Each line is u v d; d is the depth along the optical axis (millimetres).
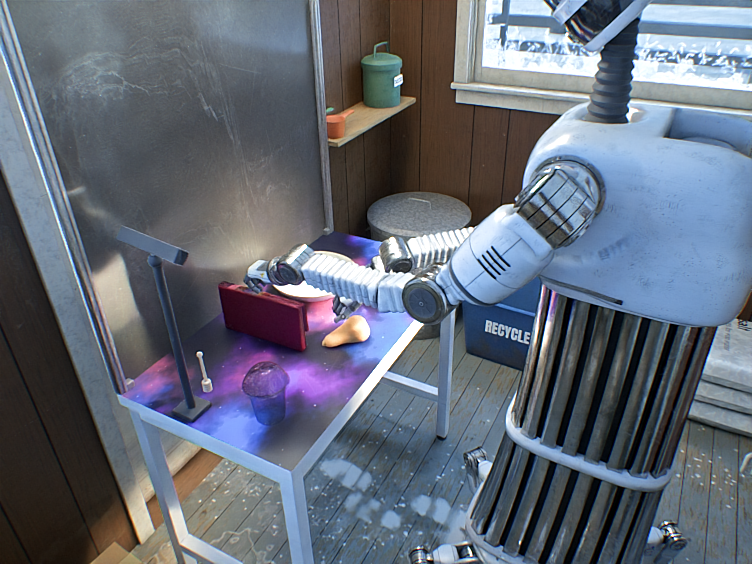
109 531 1749
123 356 1357
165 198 1359
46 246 1343
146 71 1233
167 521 1597
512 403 1372
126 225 1279
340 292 1181
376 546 1850
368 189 2708
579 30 914
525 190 878
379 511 1958
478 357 2624
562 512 1355
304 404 1321
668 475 1189
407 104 2449
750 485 2017
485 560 1509
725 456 2126
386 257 1318
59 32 1051
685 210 871
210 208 1499
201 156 1429
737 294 905
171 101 1309
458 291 995
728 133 1007
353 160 2524
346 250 1922
